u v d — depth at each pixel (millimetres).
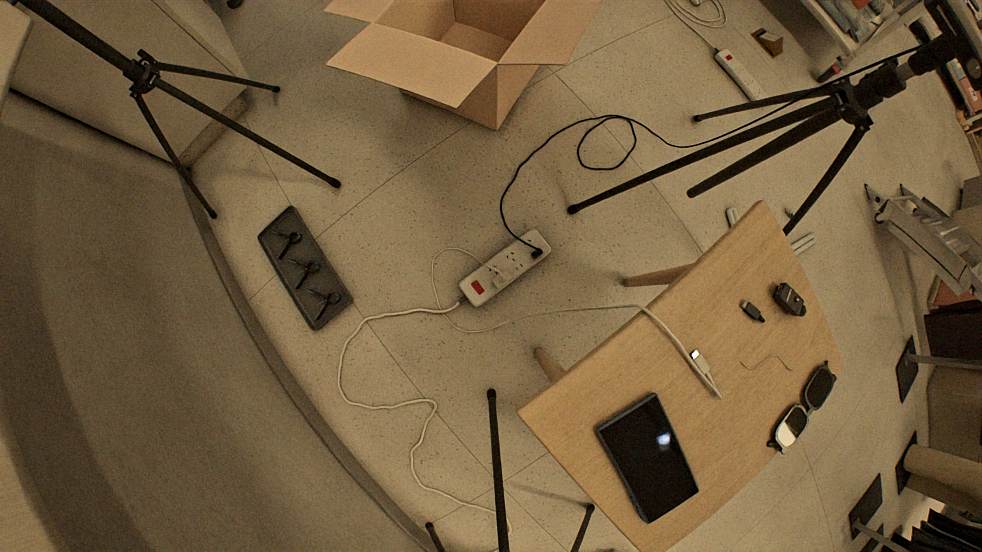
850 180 915
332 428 871
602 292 891
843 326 887
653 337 369
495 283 816
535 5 729
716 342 368
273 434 662
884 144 930
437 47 603
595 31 932
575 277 893
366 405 871
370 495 803
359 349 882
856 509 831
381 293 889
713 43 936
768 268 373
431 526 826
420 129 912
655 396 354
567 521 858
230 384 636
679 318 370
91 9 228
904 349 881
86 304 345
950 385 701
